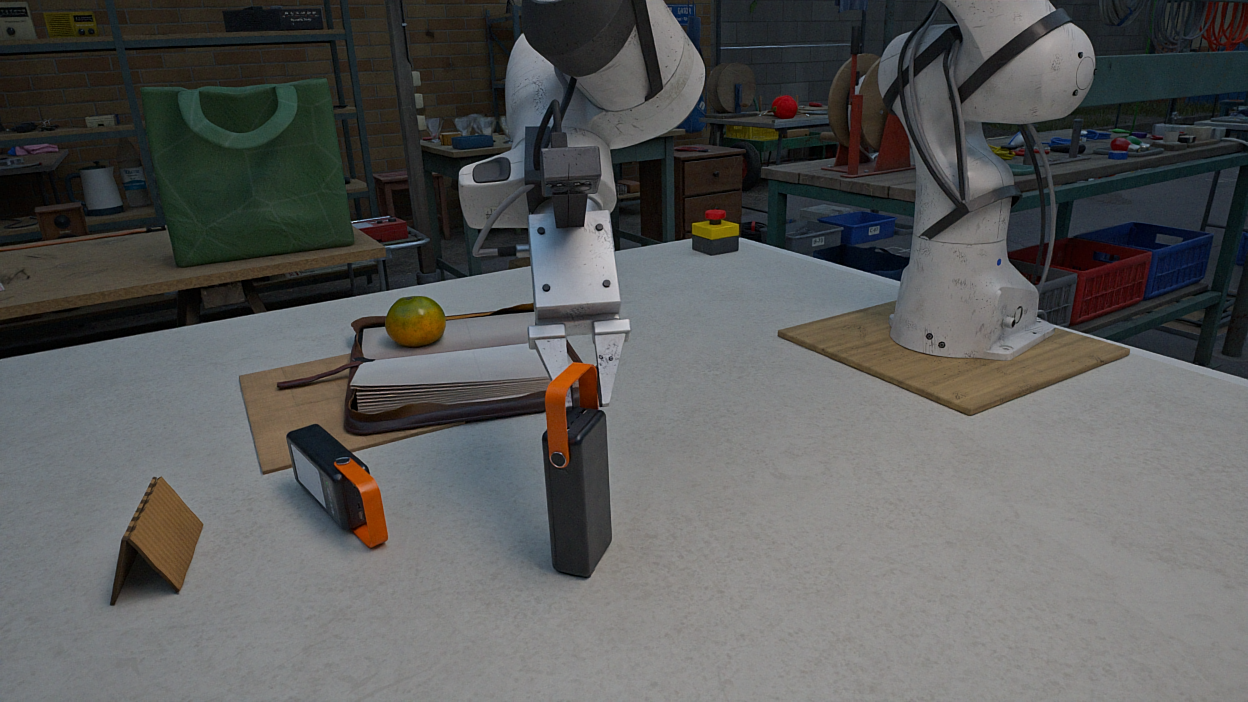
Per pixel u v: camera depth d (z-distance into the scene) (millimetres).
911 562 597
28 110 4038
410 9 4886
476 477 745
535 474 746
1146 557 589
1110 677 479
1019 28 797
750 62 7749
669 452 777
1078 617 531
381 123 5001
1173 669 482
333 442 694
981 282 932
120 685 503
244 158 1436
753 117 4315
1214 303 2594
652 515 672
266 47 4533
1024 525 636
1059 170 2000
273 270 1431
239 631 550
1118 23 2012
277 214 1466
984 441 773
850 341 1024
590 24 547
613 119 651
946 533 630
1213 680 472
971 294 936
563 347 594
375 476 753
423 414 843
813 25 8023
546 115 573
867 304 1200
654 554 619
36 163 3347
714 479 725
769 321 1141
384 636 541
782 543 627
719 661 507
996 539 619
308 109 1438
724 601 563
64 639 546
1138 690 468
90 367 1066
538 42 572
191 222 1411
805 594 567
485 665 511
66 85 4092
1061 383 897
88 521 693
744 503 684
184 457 804
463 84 5201
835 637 524
